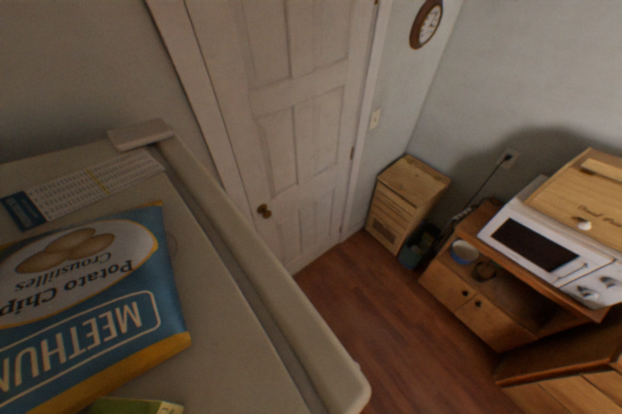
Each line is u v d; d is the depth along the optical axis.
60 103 0.673
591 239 1.189
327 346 0.345
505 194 1.678
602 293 1.211
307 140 1.273
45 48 0.615
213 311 0.370
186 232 0.454
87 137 0.738
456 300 1.858
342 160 1.586
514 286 1.703
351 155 1.602
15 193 0.502
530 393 1.487
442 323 1.986
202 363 0.332
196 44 0.743
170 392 0.316
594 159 1.150
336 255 2.324
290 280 0.403
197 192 0.518
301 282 2.158
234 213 0.484
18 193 0.502
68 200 0.494
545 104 1.350
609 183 1.126
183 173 0.552
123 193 0.509
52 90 0.654
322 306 2.037
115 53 0.674
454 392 1.739
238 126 0.984
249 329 0.355
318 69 1.067
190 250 0.431
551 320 1.527
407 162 2.012
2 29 0.578
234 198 1.174
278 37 0.889
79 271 0.342
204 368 0.329
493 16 1.353
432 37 1.426
